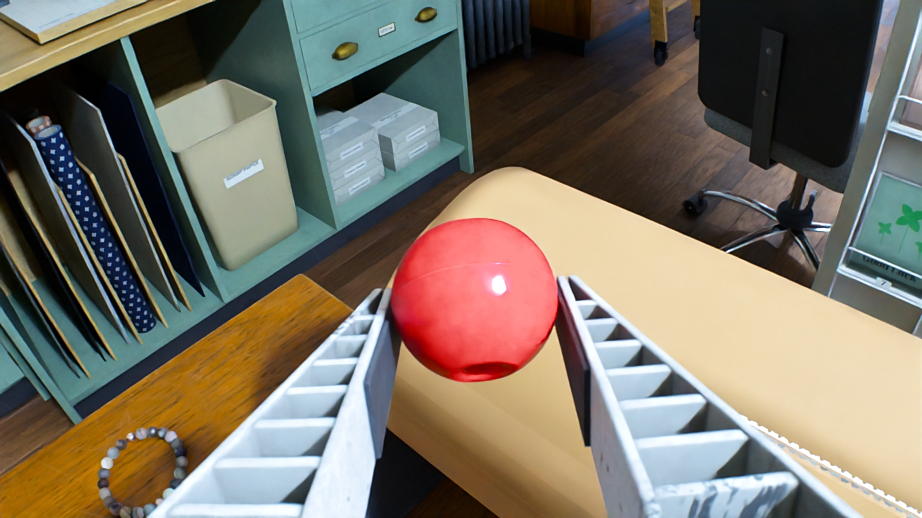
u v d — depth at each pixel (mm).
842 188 1317
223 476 78
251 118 1637
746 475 75
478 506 360
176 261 1776
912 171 795
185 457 394
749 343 188
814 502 62
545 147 2395
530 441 208
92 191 1435
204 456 400
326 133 1996
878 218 850
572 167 2276
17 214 1511
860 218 884
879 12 1037
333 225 1925
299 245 1888
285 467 77
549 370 208
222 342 478
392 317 126
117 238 1500
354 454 88
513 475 217
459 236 115
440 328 111
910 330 907
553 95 2712
